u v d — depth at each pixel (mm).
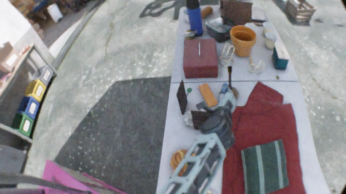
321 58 1459
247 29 773
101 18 3132
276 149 505
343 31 1598
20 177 356
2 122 1619
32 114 1883
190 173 317
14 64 1592
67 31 3385
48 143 1734
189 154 383
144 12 2773
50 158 1606
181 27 1070
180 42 987
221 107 500
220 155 392
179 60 909
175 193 299
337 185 835
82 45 2706
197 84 800
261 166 492
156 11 2693
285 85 677
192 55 791
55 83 2336
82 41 2793
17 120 1820
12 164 1424
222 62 837
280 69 724
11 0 4843
